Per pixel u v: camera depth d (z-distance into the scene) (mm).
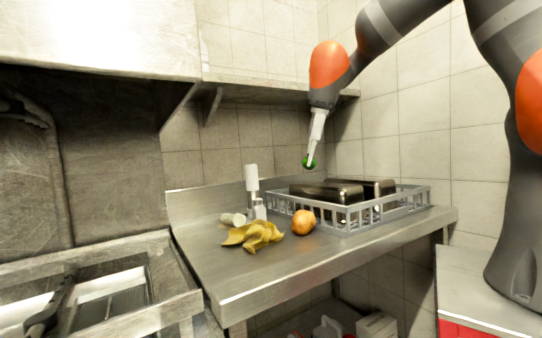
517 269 477
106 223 833
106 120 823
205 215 1086
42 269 724
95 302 746
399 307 1160
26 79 720
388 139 1113
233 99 1083
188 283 610
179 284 650
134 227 879
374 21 600
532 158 497
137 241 829
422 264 1041
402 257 1117
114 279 797
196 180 1081
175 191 1022
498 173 795
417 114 989
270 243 709
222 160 1143
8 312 674
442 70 897
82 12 269
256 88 936
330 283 1556
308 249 651
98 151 814
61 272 776
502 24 455
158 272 765
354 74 789
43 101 740
